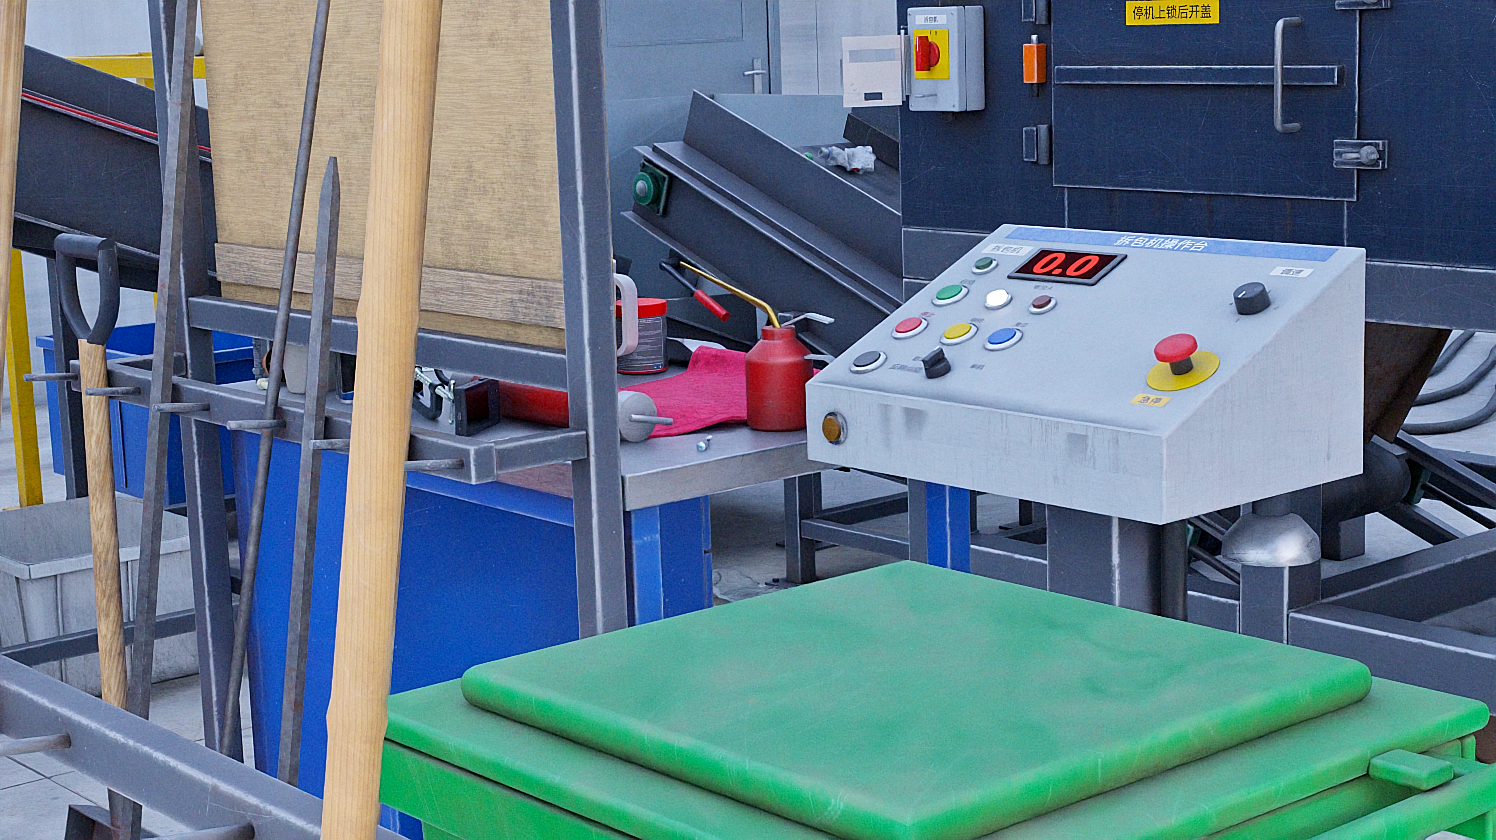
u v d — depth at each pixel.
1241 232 3.983
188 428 3.196
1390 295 3.776
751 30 10.348
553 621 3.169
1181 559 2.496
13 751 1.498
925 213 4.552
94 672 4.740
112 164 4.585
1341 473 2.379
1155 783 1.298
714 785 1.299
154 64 3.123
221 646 3.251
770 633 1.536
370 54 2.818
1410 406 4.991
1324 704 1.401
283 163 3.012
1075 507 2.289
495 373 2.619
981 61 4.368
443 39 2.695
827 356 2.739
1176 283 2.450
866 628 1.541
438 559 3.038
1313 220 3.868
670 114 6.520
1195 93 4.006
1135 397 2.274
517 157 2.616
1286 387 2.304
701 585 3.331
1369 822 1.281
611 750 1.370
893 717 1.349
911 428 2.450
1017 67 4.317
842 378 2.544
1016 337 2.467
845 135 6.102
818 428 2.561
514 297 2.633
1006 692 1.390
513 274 2.654
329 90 2.901
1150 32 4.061
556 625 3.173
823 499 6.391
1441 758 1.385
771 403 2.740
